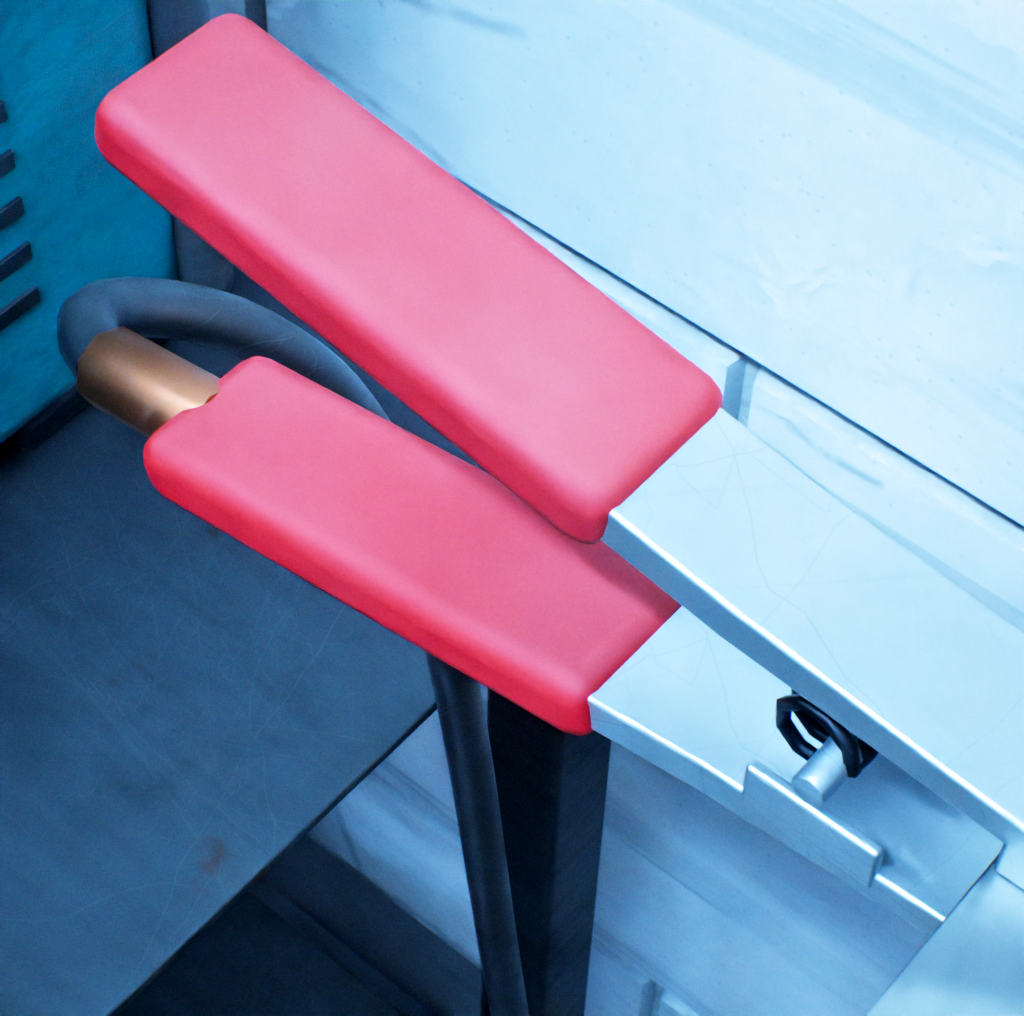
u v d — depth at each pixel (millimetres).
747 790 360
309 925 1280
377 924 1217
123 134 361
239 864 602
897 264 659
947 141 617
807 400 730
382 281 351
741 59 650
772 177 671
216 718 628
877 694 328
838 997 940
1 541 662
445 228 357
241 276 725
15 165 597
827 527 343
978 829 356
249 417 426
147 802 612
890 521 732
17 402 653
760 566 338
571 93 708
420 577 394
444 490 408
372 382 700
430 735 1042
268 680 636
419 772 1074
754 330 719
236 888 598
